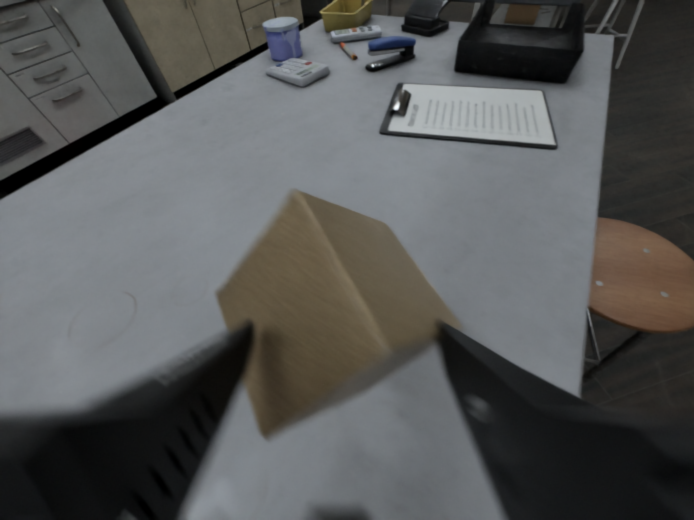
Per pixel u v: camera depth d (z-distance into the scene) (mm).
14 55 1649
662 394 973
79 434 51
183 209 463
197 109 668
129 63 2124
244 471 253
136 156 565
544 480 67
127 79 2148
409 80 694
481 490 236
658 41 2691
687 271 661
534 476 70
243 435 269
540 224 401
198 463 87
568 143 508
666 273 662
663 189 1544
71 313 359
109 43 1987
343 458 254
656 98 2096
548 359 294
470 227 405
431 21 836
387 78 708
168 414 73
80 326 348
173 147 576
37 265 410
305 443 262
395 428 265
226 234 425
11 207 492
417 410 273
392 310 106
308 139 565
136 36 2120
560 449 62
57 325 350
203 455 89
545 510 67
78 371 315
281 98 677
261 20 2867
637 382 999
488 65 668
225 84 743
